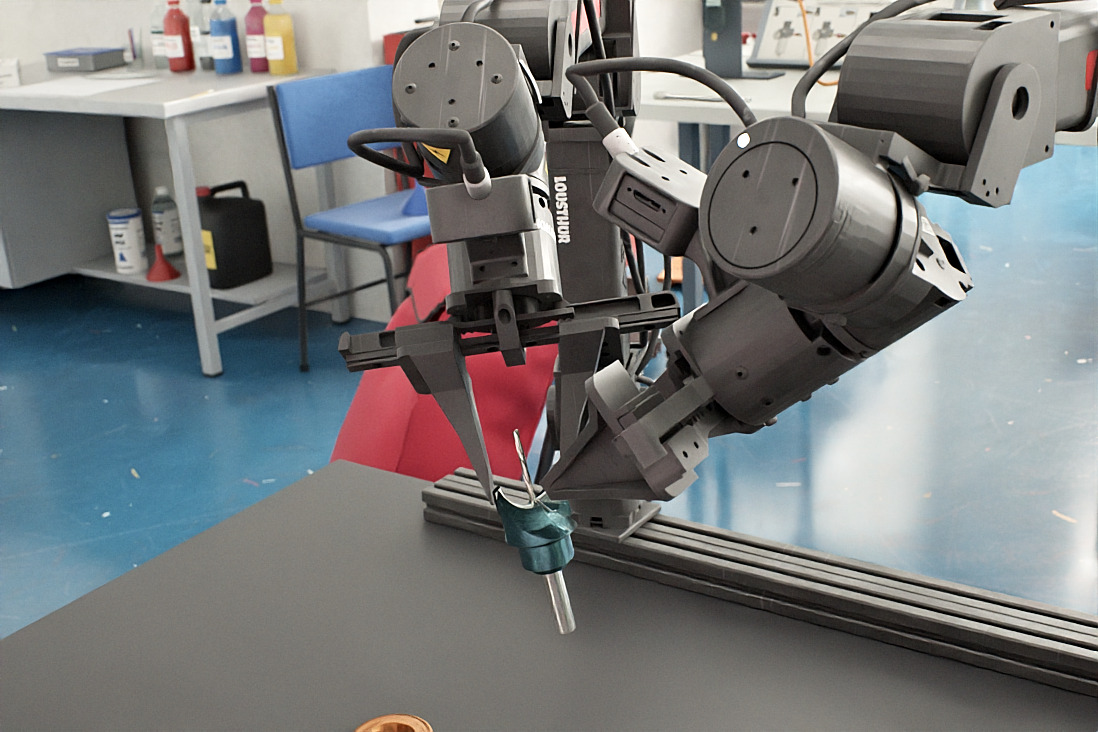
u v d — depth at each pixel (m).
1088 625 0.929
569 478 0.604
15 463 3.297
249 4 4.137
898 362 3.605
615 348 0.667
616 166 0.562
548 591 0.666
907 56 0.520
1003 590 2.438
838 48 0.550
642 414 0.545
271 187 4.339
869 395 3.390
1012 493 2.813
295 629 1.044
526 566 0.657
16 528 2.940
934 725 0.876
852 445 3.101
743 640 0.990
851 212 0.468
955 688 0.914
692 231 0.560
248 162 4.367
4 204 4.223
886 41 0.531
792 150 0.477
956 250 0.554
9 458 3.331
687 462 0.539
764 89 2.684
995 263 4.445
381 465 1.999
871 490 2.869
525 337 0.670
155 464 3.240
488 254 0.654
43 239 4.360
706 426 0.565
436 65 0.633
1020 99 0.525
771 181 0.481
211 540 1.200
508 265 0.656
